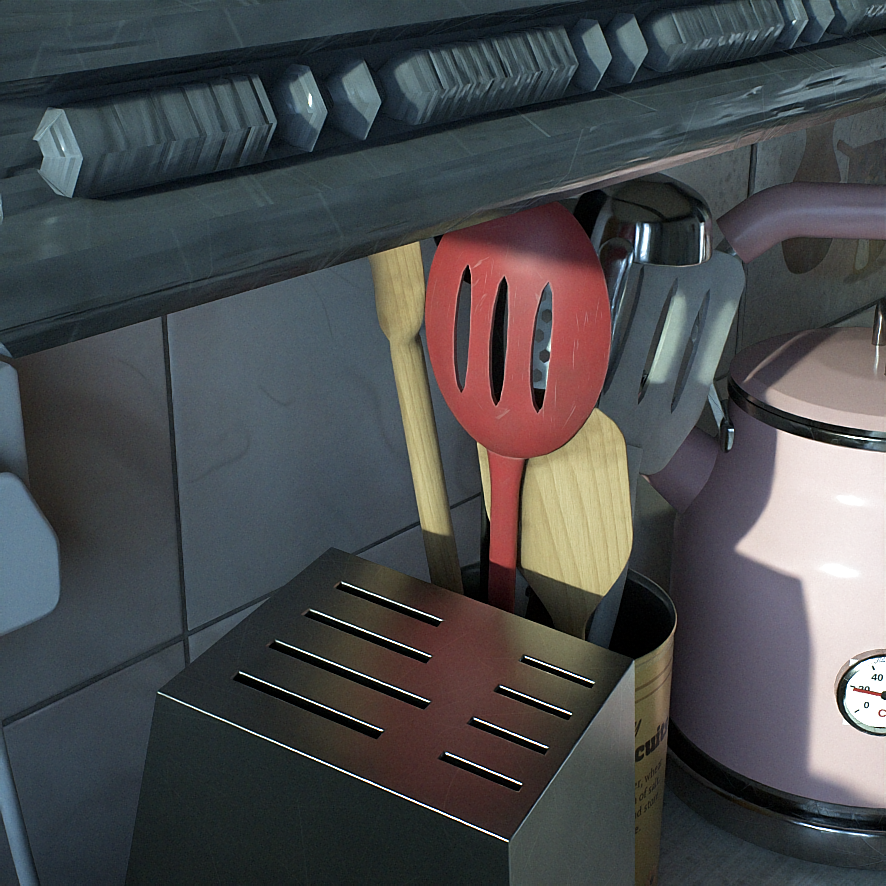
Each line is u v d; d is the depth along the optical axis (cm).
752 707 70.5
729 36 16.7
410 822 42.2
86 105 10.9
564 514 54.8
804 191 68.0
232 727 43.8
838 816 70.2
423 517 58.7
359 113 12.8
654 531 85.5
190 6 11.2
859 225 67.8
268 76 12.3
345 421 63.4
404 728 44.7
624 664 49.3
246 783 44.4
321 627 48.8
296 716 44.5
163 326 54.9
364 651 47.9
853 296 97.1
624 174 16.1
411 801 41.9
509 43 14.1
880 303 71.5
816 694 68.4
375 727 44.6
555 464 53.8
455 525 71.1
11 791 48.4
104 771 58.0
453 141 13.8
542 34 14.5
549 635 50.2
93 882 59.0
